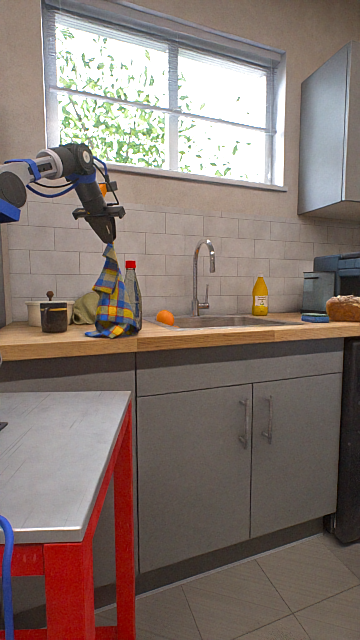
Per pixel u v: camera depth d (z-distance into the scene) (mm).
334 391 1194
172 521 1004
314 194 1634
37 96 1280
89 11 1365
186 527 1023
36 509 334
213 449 1033
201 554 1129
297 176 1742
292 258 1768
